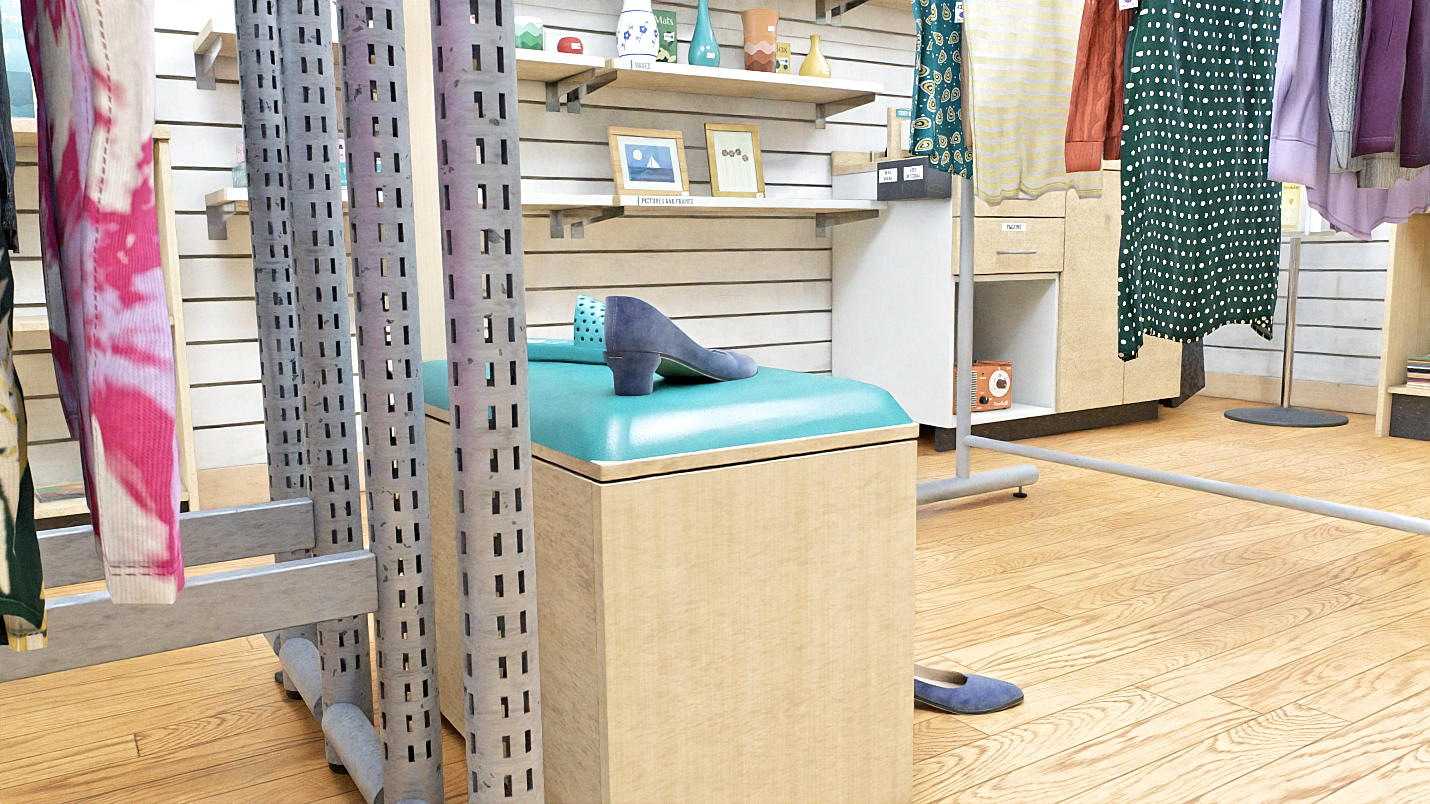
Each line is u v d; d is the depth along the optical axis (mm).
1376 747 1257
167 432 482
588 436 926
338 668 1204
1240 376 4091
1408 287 3247
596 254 2996
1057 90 2176
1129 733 1302
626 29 2786
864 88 3089
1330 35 1516
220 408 2513
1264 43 1904
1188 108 1825
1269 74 1922
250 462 2563
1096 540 2162
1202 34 1820
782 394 1032
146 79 447
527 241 2881
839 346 3451
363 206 917
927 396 3126
